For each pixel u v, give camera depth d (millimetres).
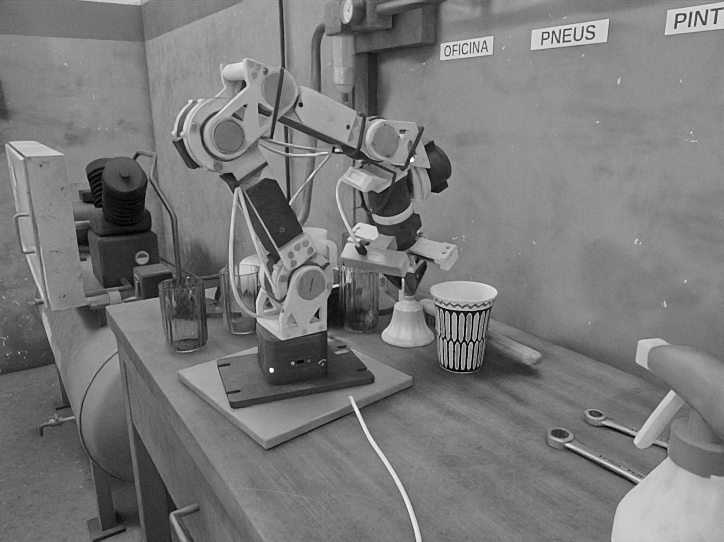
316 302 699
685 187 715
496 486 544
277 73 607
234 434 634
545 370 784
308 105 642
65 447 2103
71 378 1576
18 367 2721
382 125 690
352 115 675
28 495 1841
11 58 2442
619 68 763
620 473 554
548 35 846
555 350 848
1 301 2622
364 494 534
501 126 950
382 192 735
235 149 601
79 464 2001
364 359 792
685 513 296
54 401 2413
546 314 930
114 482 1902
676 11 691
